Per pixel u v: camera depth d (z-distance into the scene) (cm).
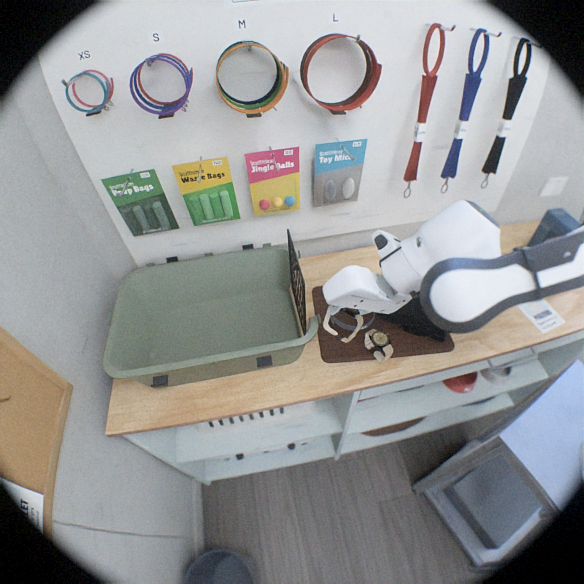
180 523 104.3
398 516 122.6
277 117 68.4
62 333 64.7
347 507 126.7
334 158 74.3
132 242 85.5
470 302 35.3
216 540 119.8
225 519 125.5
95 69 53.2
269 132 70.7
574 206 112.0
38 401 51.4
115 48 51.4
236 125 68.0
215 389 73.5
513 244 102.9
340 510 126.1
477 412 142.0
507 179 93.6
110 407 71.1
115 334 68.5
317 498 129.9
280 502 129.6
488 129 79.1
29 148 59.7
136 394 73.3
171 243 88.5
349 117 71.3
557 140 86.9
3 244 50.2
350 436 139.4
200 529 119.6
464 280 35.7
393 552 113.3
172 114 54.4
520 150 85.8
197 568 95.3
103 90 51.7
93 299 80.7
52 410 54.7
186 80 51.7
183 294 89.1
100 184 71.1
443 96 70.6
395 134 76.5
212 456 101.9
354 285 50.5
